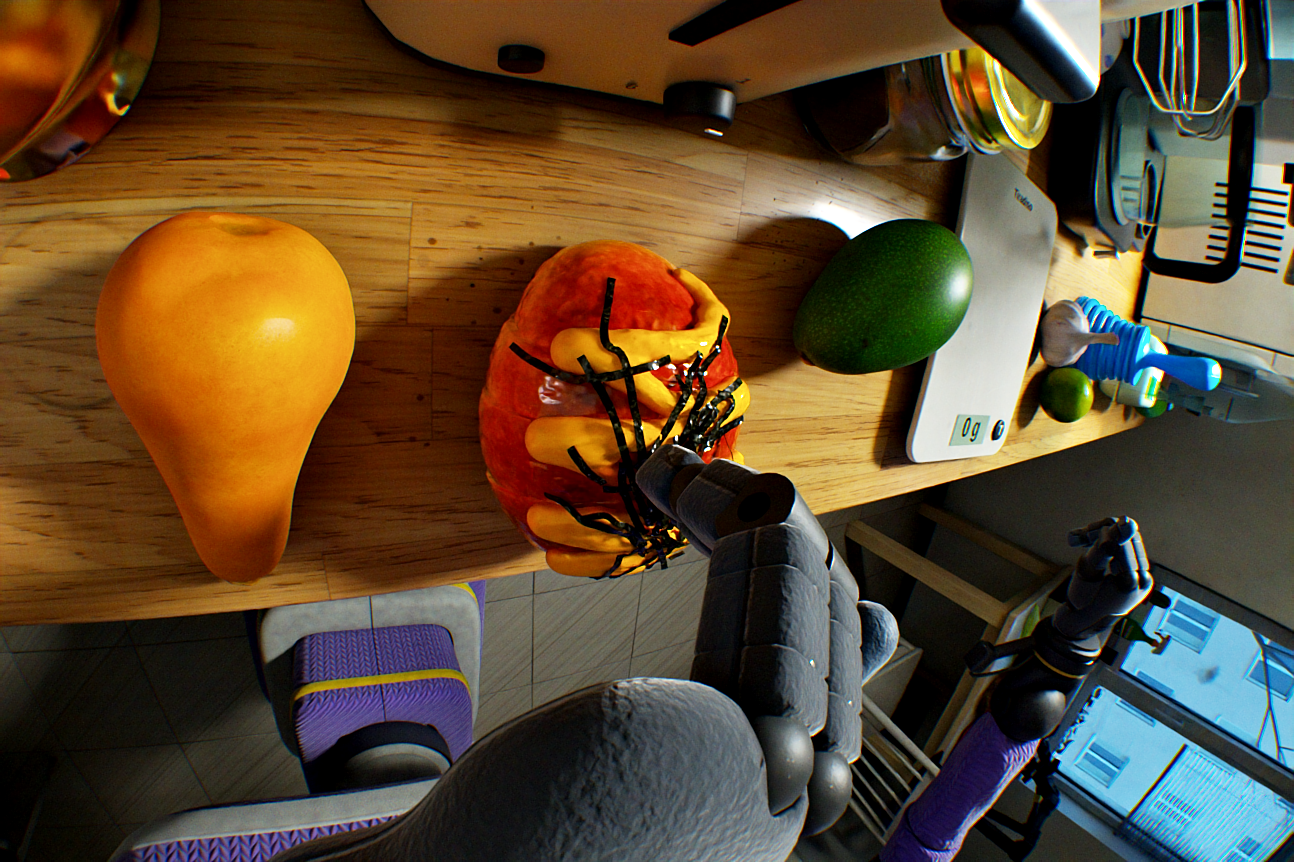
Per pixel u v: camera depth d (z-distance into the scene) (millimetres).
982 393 351
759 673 68
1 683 658
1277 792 924
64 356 111
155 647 863
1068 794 1667
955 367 318
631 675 1630
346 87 132
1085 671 338
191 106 111
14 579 113
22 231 93
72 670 759
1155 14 243
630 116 181
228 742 1006
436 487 192
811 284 253
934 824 421
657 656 1660
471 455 195
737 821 54
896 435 336
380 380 169
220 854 191
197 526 120
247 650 983
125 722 849
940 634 2224
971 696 1459
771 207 226
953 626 2165
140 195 111
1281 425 1024
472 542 207
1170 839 1222
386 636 523
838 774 72
